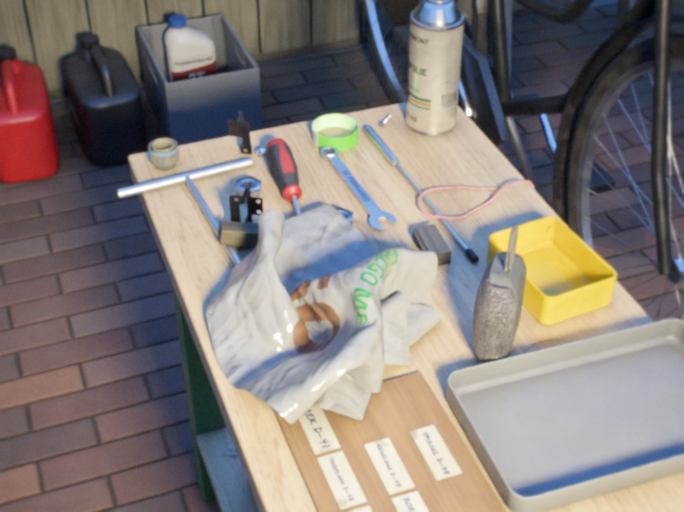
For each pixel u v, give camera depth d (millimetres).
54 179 2404
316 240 1171
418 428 968
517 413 988
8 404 1851
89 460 1750
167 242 1199
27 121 2300
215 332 1066
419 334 1062
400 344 1040
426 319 1067
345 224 1191
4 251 2194
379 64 2656
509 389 1013
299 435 962
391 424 972
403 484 916
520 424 978
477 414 987
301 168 1319
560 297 1065
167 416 1827
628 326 1087
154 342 1976
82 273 2138
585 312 1100
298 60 2856
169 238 1205
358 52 2892
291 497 913
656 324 1051
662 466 913
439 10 1281
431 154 1344
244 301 1063
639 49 1577
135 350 1961
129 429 1804
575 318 1097
